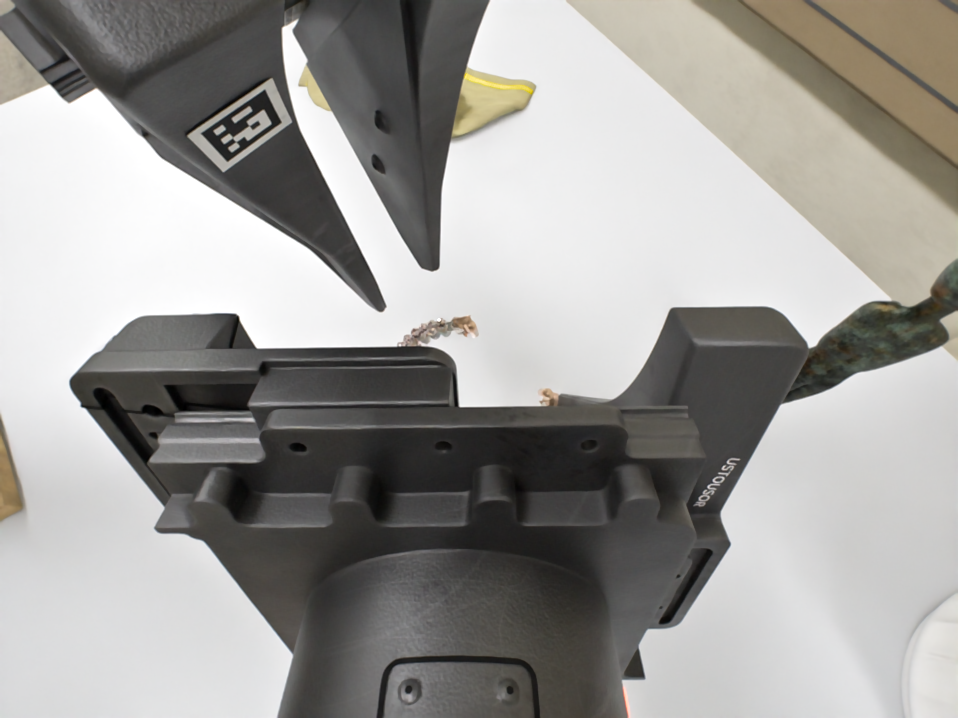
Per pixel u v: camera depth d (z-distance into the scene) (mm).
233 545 73
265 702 319
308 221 105
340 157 487
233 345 85
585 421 63
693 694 318
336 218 111
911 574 342
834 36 474
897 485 365
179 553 354
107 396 79
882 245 572
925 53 421
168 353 75
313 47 128
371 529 70
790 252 441
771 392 84
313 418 65
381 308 156
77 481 373
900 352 207
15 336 419
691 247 444
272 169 87
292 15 124
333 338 415
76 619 338
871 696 316
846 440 378
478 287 431
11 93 1537
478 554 73
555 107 509
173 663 328
